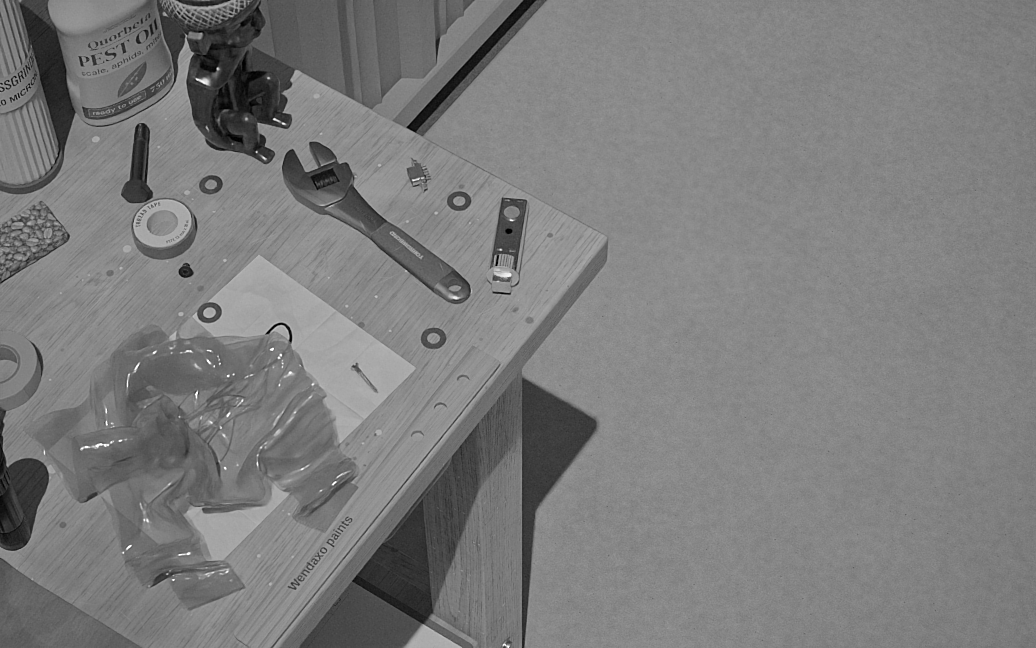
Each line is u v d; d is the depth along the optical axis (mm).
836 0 2925
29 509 1481
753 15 2906
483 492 1843
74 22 1574
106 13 1579
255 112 1680
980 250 2678
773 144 2774
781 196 2725
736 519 2453
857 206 2717
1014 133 2791
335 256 1611
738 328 2607
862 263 2665
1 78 1526
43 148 1621
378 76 2652
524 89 2824
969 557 2425
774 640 2364
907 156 2765
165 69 1678
